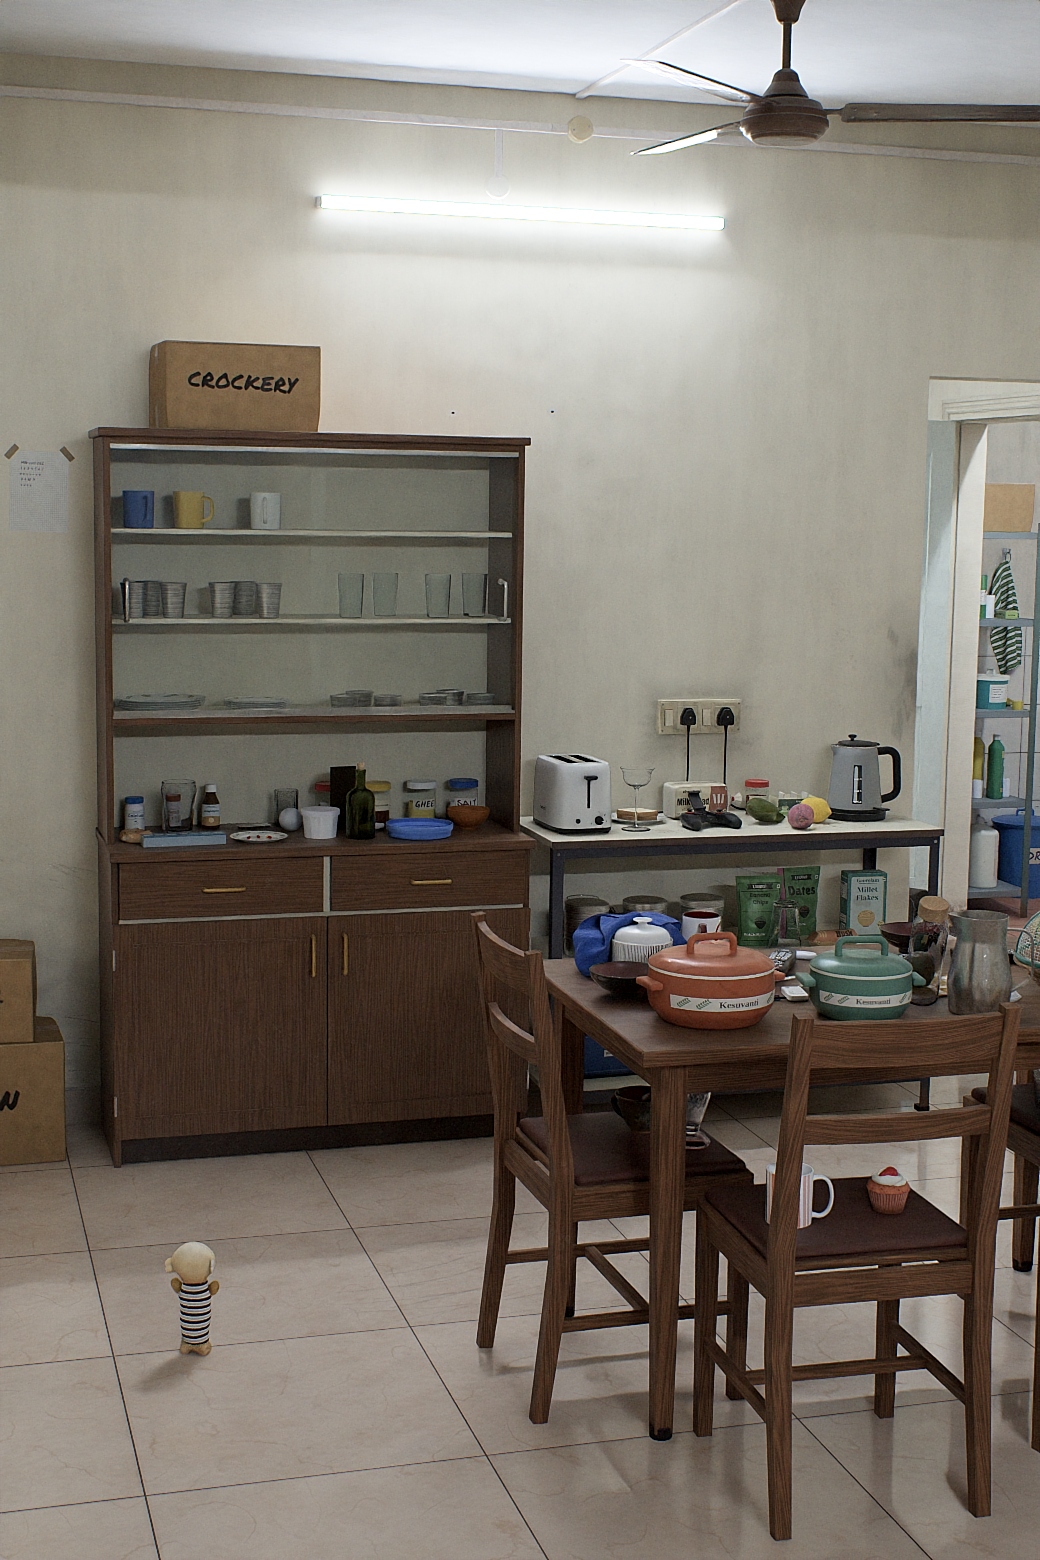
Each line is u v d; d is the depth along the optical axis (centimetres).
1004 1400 401.9
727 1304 397.8
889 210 602.8
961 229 609.9
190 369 523.2
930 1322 439.9
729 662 606.9
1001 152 610.3
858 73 539.4
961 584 838.1
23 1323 432.1
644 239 583.2
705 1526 350.5
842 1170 539.9
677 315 588.8
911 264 606.9
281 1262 468.8
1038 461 926.1
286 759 571.8
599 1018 388.9
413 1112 551.6
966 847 854.1
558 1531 348.1
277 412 531.8
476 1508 355.6
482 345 574.1
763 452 601.4
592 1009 395.3
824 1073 382.1
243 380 527.8
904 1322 439.7
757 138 436.7
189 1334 416.0
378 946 543.0
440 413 573.3
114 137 539.7
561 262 577.4
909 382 611.5
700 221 583.5
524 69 540.8
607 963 412.2
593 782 562.0
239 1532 346.1
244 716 537.6
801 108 430.2
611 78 544.6
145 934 525.3
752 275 593.6
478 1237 486.6
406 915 544.1
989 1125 346.8
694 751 607.4
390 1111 549.8
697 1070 374.8
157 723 531.3
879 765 624.8
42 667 551.9
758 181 590.5
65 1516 350.6
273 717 539.5
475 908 551.3
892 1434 386.4
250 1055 537.1
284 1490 361.0
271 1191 516.8
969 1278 353.5
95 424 547.7
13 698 550.8
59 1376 406.3
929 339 611.5
